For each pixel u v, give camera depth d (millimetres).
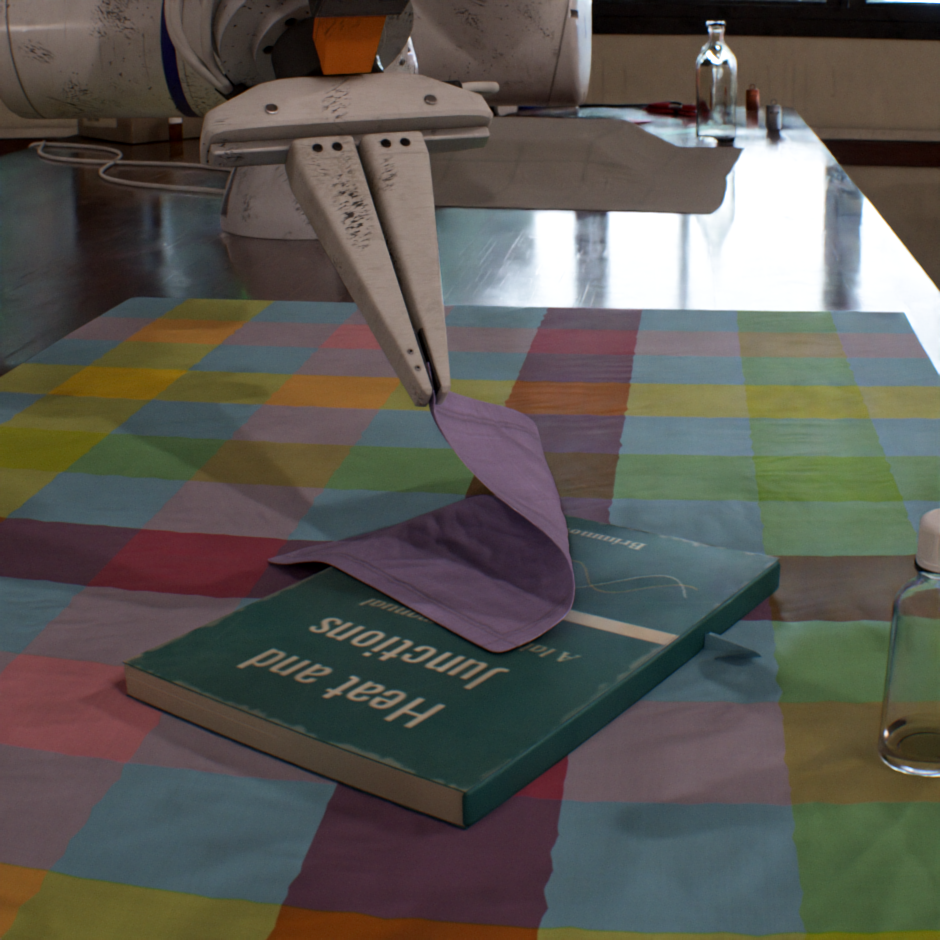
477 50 1409
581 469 762
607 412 863
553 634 530
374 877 396
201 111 857
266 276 1270
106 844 406
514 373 951
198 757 463
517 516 649
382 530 661
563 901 384
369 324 615
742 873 394
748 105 2823
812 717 488
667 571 587
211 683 487
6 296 1191
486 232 1482
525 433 674
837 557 634
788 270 1278
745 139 2319
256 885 389
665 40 3717
